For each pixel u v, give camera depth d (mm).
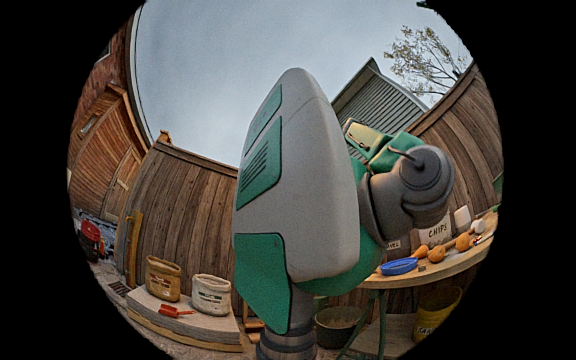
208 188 1206
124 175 1263
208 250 898
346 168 120
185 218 928
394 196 112
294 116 196
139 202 667
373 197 137
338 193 101
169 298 274
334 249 84
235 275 232
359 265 110
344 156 128
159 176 929
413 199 89
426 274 105
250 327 425
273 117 293
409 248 387
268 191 195
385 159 165
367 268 109
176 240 769
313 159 131
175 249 717
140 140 1621
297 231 119
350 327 269
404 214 99
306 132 155
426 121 557
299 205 128
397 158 144
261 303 115
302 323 124
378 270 363
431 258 144
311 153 136
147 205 723
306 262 97
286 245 125
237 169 1463
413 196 90
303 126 164
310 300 165
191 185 1114
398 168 126
